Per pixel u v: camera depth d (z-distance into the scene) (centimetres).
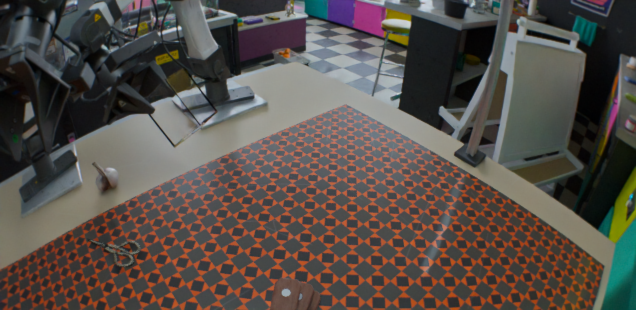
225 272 49.8
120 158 71.8
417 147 77.4
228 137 78.9
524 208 61.7
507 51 112.9
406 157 74.2
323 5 478.8
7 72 23.5
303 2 624.7
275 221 58.6
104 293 44.1
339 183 66.8
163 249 52.4
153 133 80.2
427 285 48.6
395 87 311.2
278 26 343.9
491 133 254.2
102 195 61.8
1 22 27.0
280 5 372.7
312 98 95.2
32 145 53.6
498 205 62.4
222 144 76.6
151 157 72.3
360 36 439.9
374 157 73.8
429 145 78.4
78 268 46.8
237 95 91.8
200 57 77.6
